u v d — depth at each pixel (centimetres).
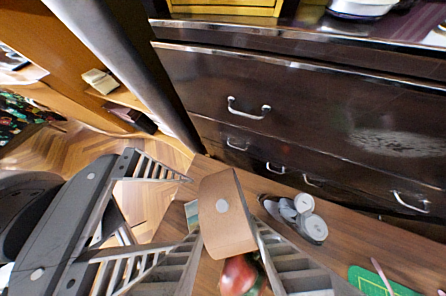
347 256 21.1
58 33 46.0
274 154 30.6
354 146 16.5
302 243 22.5
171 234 24.1
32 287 6.2
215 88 17.1
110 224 23.2
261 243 7.7
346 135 15.3
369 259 20.7
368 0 7.3
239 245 9.3
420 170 15.4
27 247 6.8
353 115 12.4
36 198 7.3
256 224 10.0
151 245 9.8
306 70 10.4
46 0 9.0
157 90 21.2
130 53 14.8
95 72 52.5
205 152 84.6
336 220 24.1
